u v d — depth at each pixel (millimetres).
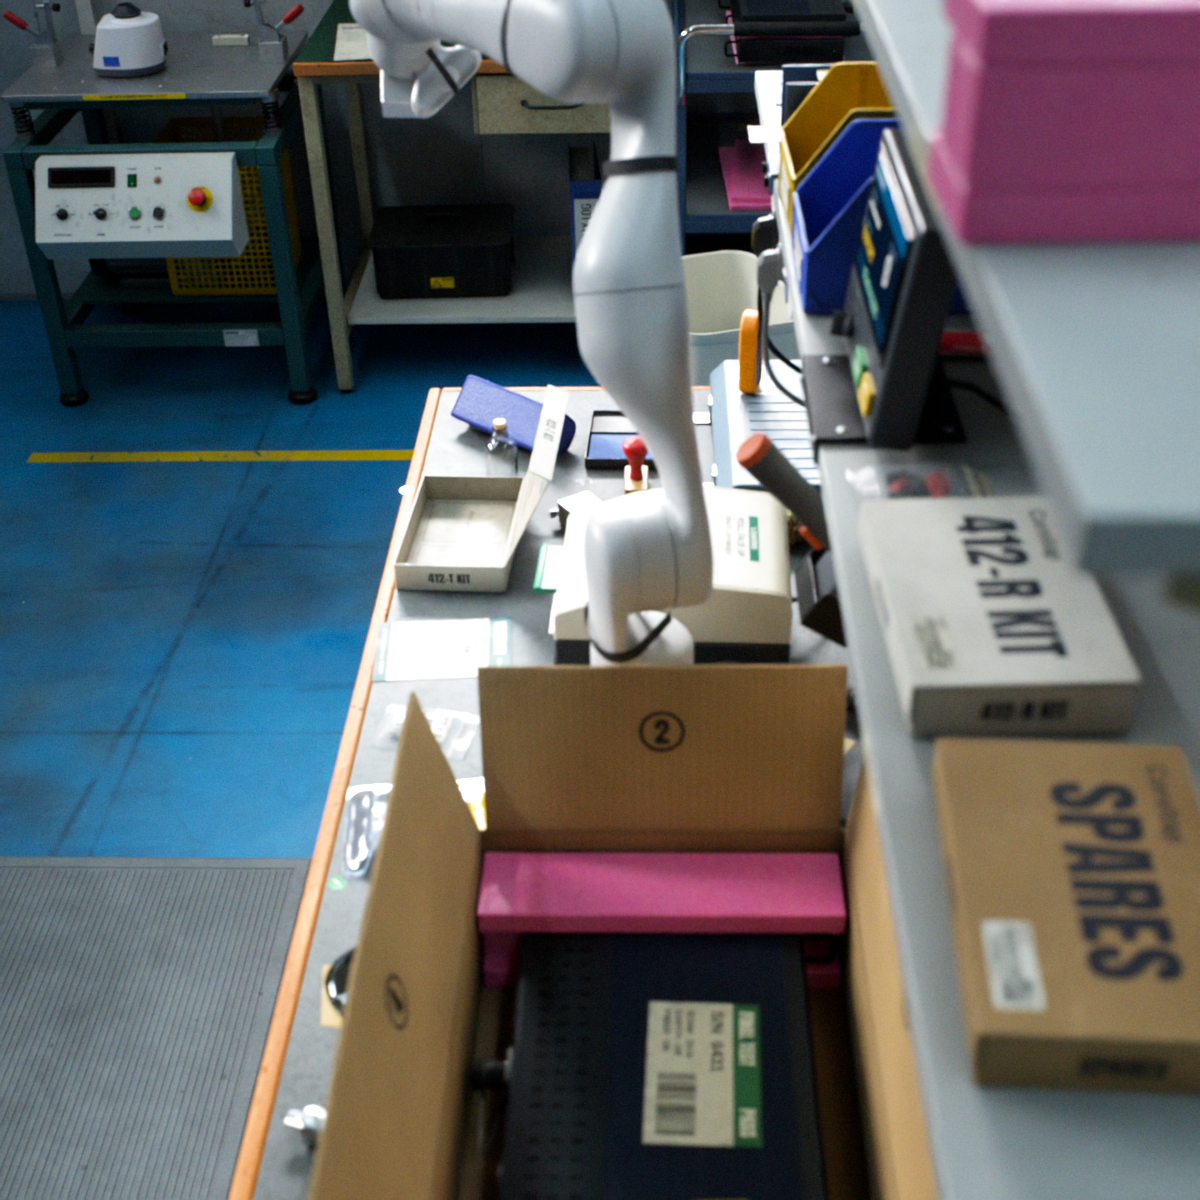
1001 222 598
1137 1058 688
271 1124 1215
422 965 1107
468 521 1919
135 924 2529
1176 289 569
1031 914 741
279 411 3944
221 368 4145
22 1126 2215
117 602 3275
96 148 3609
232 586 3316
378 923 1048
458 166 4274
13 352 4249
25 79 3678
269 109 3627
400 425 3874
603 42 1190
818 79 1638
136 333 3873
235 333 3868
